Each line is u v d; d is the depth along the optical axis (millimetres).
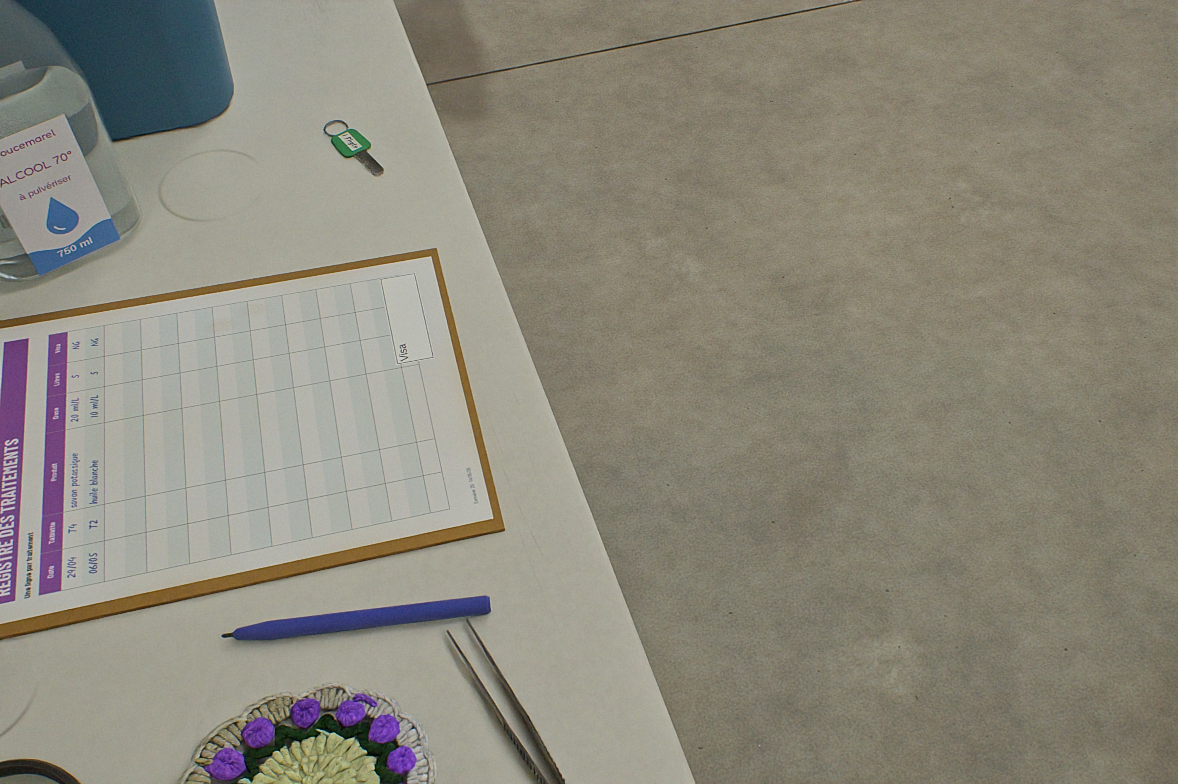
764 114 2063
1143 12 2261
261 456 662
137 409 681
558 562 626
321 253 765
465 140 2008
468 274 756
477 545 632
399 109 856
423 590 615
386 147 830
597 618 606
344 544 627
